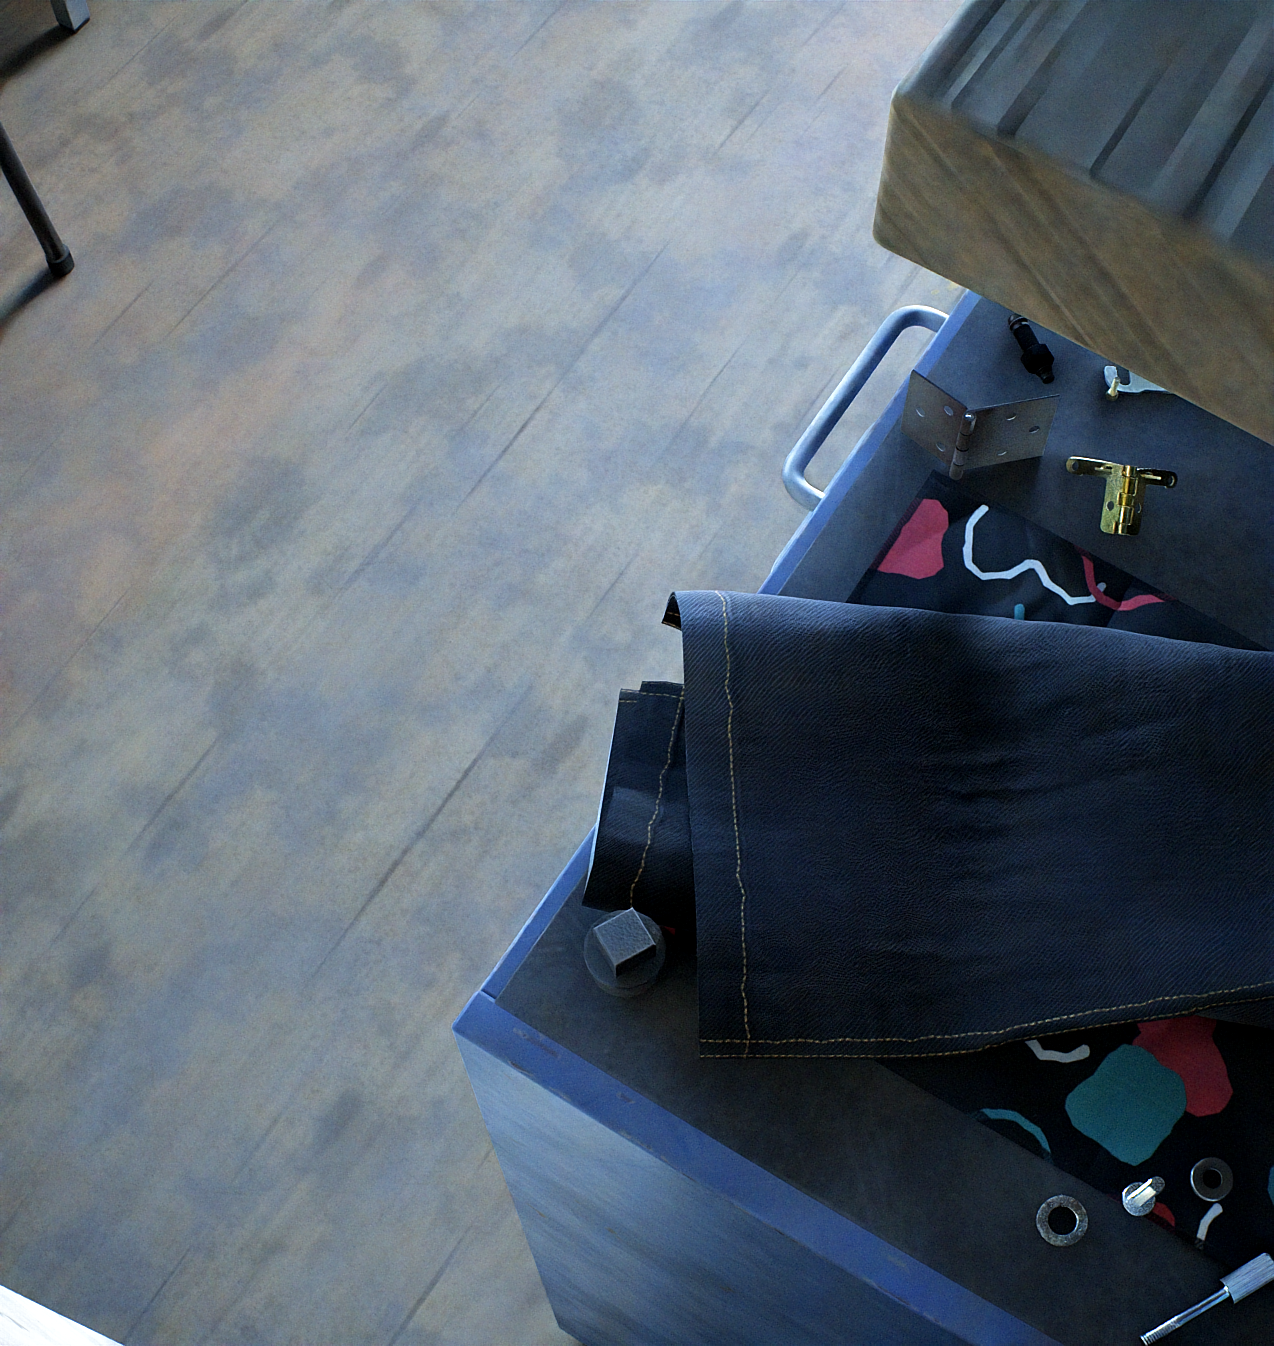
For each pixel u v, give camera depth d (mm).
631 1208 765
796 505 1821
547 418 1868
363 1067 1573
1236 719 702
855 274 1950
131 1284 1486
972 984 664
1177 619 743
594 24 2121
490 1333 1471
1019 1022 653
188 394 1886
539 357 1902
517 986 677
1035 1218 637
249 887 1646
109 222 1993
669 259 1959
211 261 1965
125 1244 1501
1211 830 685
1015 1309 622
